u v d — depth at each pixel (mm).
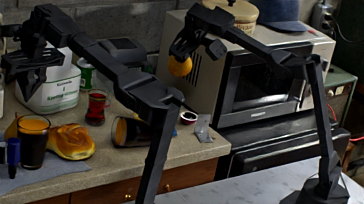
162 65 2307
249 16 2087
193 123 2031
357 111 3425
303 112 2367
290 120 2295
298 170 2026
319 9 2816
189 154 1873
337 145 2279
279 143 2147
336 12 2949
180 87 2243
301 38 2231
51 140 1739
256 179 1942
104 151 1808
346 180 2021
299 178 1986
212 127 2157
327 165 1725
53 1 2096
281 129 2225
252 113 2188
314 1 2828
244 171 2036
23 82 1504
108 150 1816
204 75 2131
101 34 2264
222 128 2163
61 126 1786
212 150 1922
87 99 2052
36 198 1619
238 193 1863
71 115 1949
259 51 1735
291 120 2296
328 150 1734
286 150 2121
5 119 1866
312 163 2078
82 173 1698
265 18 2276
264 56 1732
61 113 1949
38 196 1619
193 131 1988
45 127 1649
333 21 2966
